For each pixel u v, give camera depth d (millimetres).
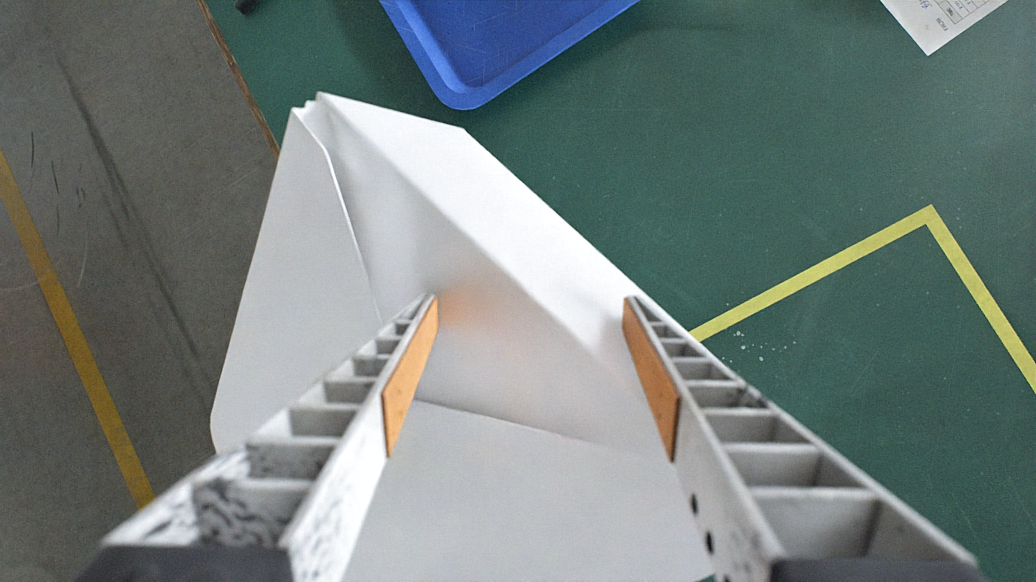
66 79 1502
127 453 1433
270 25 566
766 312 477
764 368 476
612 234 501
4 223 1521
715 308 484
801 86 478
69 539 1455
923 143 461
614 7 476
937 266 456
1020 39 451
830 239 470
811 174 475
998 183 450
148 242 1443
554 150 513
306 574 75
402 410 127
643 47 502
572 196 509
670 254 492
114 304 1454
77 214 1482
